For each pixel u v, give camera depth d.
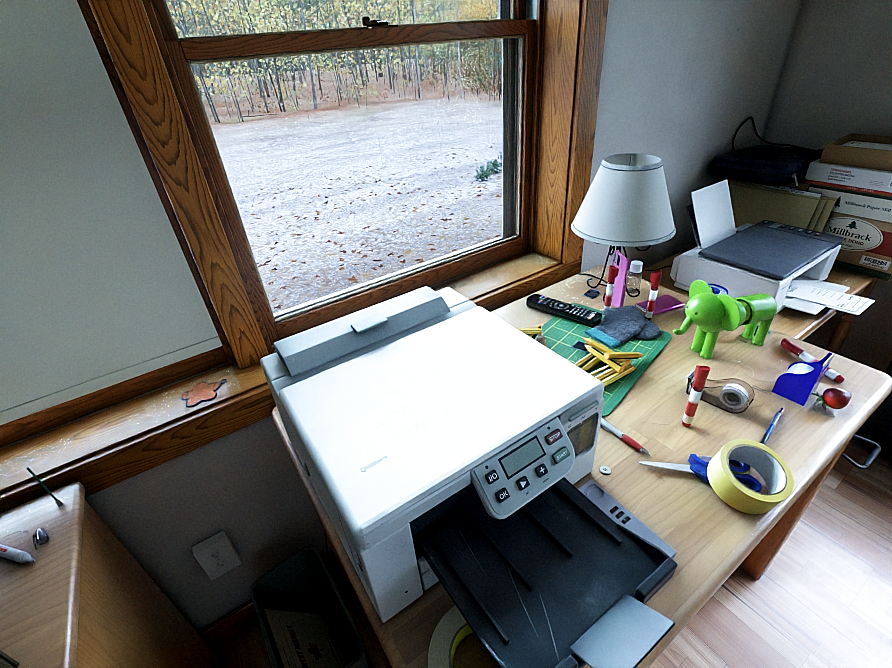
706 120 1.495
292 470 1.115
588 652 0.429
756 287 1.240
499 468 0.542
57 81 0.648
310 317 1.108
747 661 1.100
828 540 1.340
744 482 0.694
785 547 1.333
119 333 0.835
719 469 0.660
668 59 1.260
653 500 0.684
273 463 1.072
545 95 1.187
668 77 1.292
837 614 1.171
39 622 0.589
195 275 0.900
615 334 1.047
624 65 1.172
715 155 1.621
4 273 0.705
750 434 0.779
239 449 1.001
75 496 0.765
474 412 0.595
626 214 1.018
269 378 0.703
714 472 0.674
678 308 1.145
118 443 0.839
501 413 0.590
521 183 1.331
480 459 0.532
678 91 1.345
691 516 0.657
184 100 0.770
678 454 0.754
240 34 0.827
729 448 0.674
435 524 0.586
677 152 1.477
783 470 0.648
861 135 1.490
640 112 1.288
